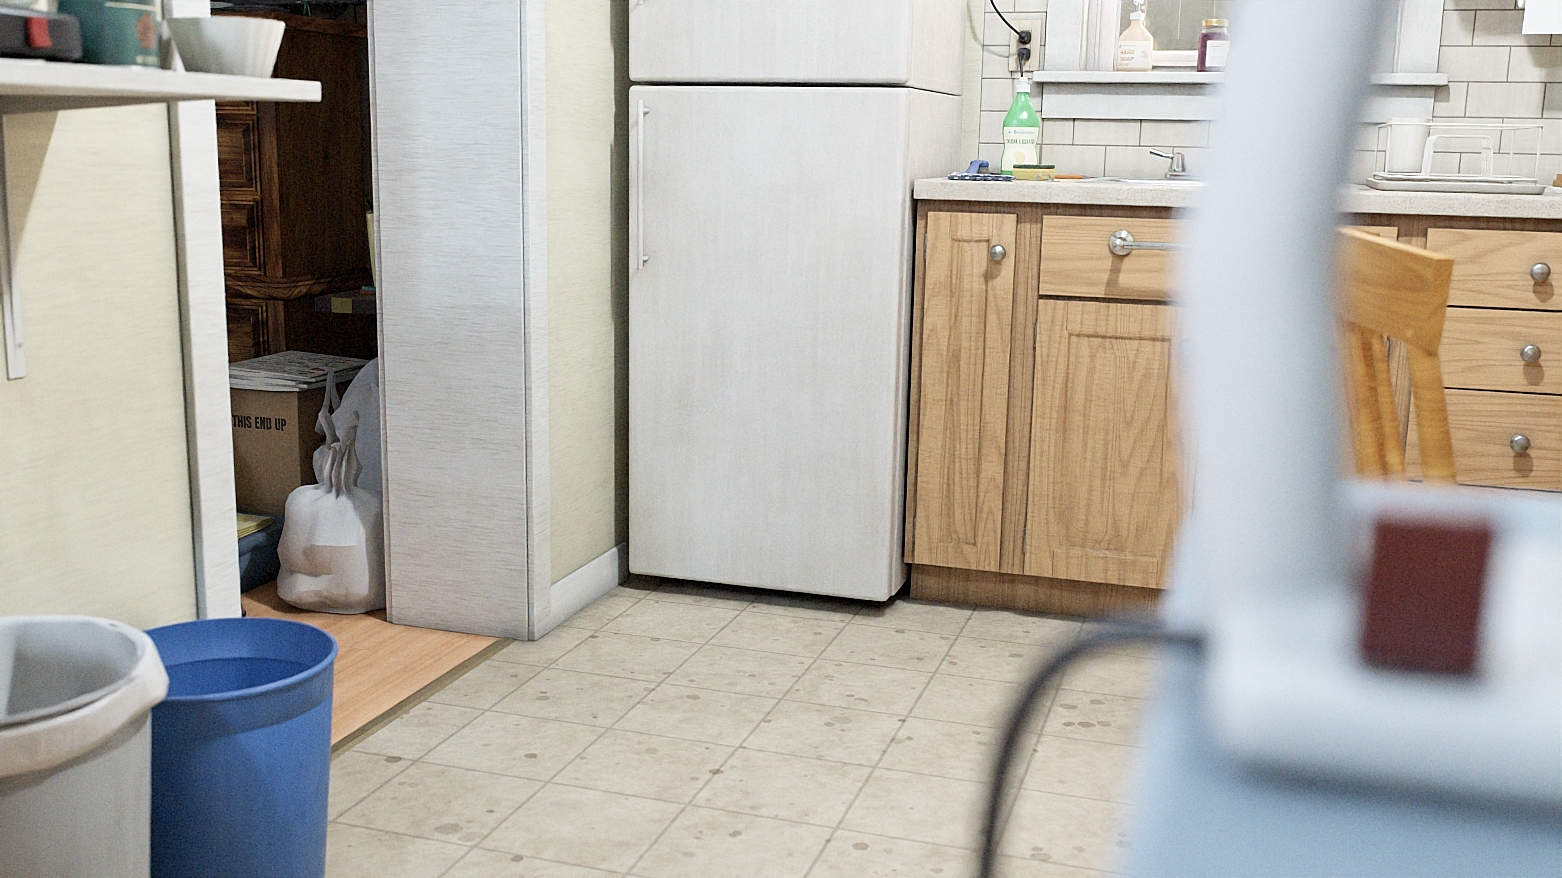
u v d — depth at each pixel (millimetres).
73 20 1263
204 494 1952
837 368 3024
